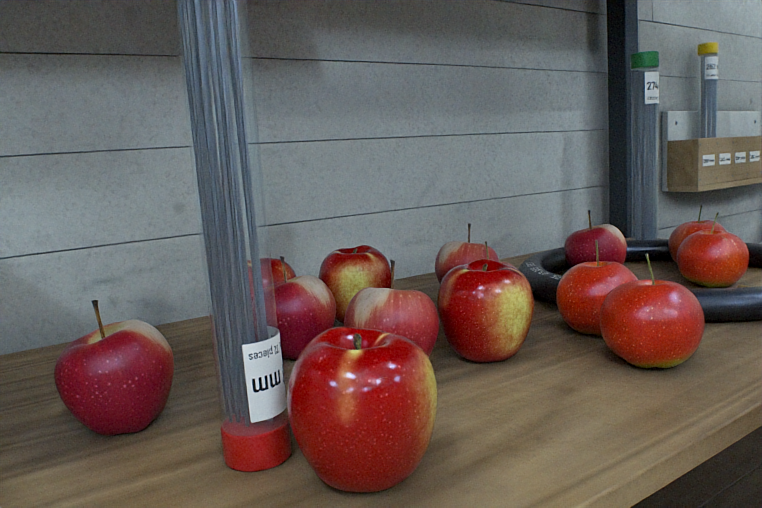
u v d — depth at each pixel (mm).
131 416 371
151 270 698
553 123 1036
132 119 668
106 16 641
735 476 664
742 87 1374
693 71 1256
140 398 370
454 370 467
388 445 275
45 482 328
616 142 1072
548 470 309
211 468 335
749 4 1359
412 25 857
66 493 315
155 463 345
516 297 451
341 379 274
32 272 630
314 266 814
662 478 311
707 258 644
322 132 798
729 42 1325
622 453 320
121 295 682
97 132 649
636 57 844
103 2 638
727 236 649
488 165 964
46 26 611
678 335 409
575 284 511
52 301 643
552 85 1025
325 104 796
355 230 842
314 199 802
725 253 638
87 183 650
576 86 1058
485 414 383
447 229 932
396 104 856
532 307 467
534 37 990
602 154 1117
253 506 294
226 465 338
